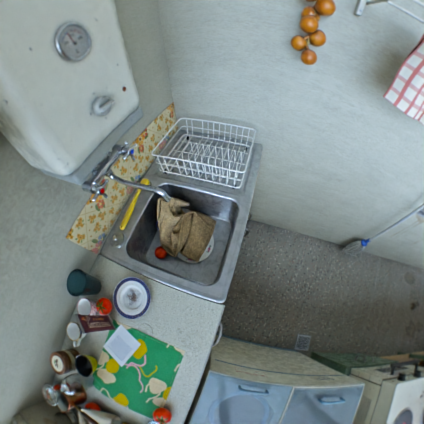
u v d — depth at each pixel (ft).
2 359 0.467
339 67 1.252
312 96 1.736
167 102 2.330
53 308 1.167
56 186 1.094
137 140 1.994
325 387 1.182
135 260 1.799
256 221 5.160
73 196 1.307
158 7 1.113
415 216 2.388
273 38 1.274
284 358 2.417
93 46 0.497
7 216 0.687
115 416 0.879
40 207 0.976
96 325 1.139
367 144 1.902
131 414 0.931
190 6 1.097
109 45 0.577
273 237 4.896
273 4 0.906
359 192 2.743
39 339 0.926
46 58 0.325
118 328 1.412
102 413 0.820
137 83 1.574
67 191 1.224
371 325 3.336
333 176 2.727
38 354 0.866
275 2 0.879
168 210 2.154
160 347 1.350
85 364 1.123
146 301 1.528
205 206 2.536
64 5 0.224
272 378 1.457
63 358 0.965
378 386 1.047
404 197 2.228
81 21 0.344
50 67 0.367
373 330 3.243
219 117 2.542
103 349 1.282
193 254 2.307
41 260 1.039
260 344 3.377
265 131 2.507
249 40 1.381
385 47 0.741
